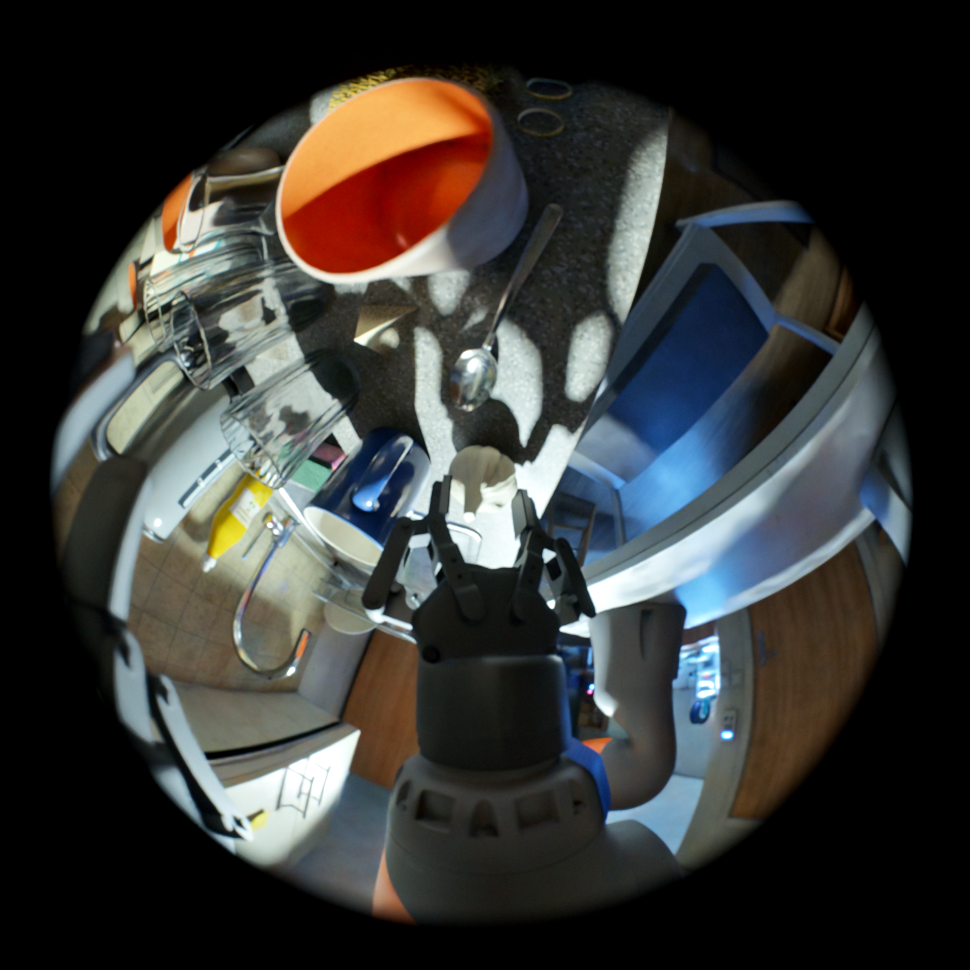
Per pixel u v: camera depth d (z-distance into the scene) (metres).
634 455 0.779
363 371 0.161
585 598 0.135
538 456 0.185
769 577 0.214
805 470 0.090
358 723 0.914
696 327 0.391
